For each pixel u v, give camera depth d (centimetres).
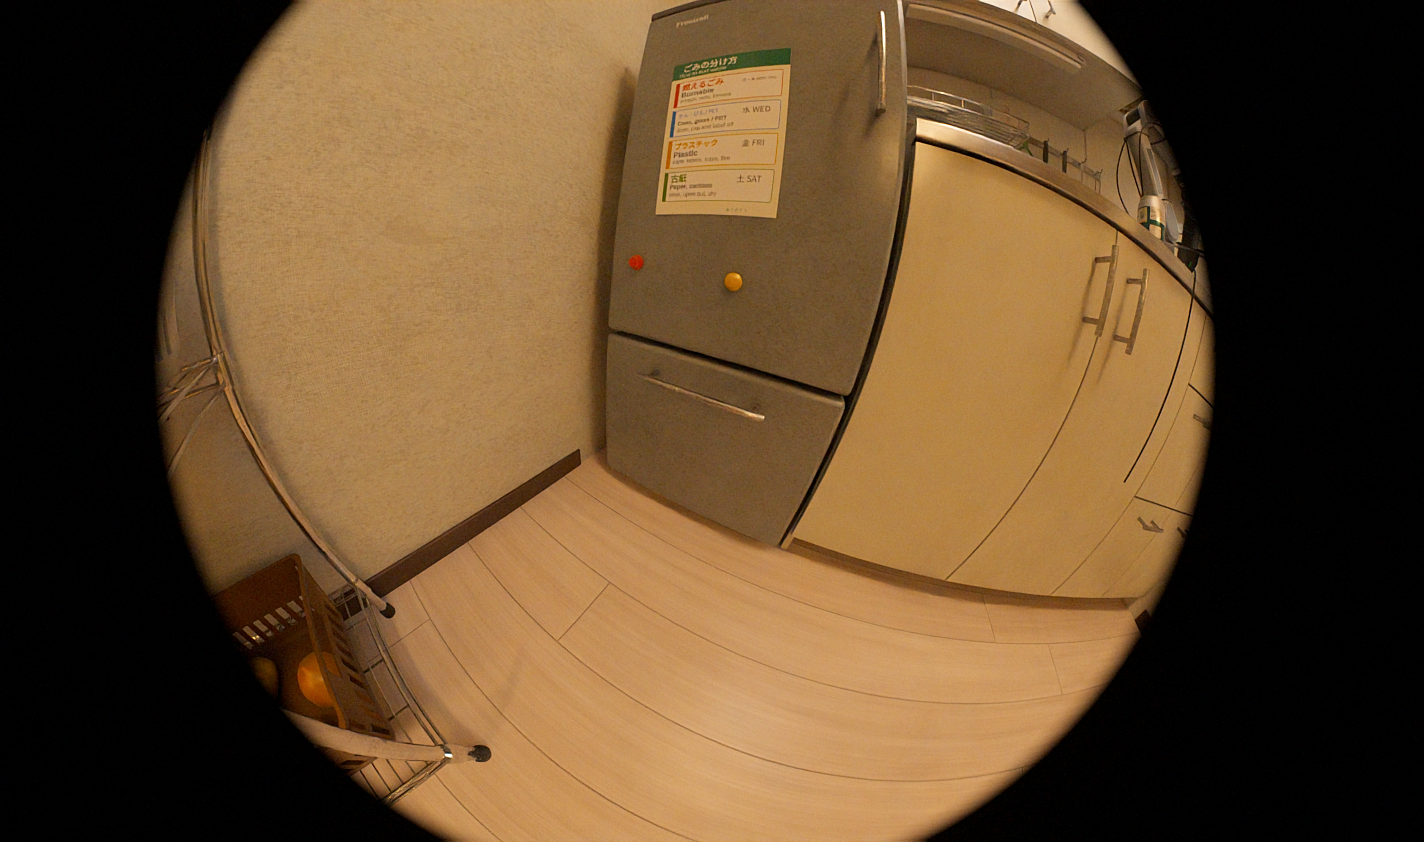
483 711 14.6
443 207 26.2
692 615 37.5
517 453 50.7
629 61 40.7
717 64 29.3
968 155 19.9
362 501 21.9
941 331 28.5
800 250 33.8
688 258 41.8
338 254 15.9
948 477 31.4
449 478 36.5
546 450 58.6
